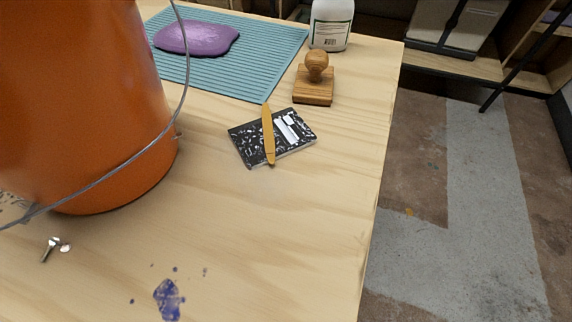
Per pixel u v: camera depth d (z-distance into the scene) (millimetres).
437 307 909
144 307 247
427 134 1417
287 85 459
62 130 196
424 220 1109
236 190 327
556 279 971
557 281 967
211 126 395
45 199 253
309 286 261
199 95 439
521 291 944
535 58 1707
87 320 241
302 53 523
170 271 267
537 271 987
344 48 524
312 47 522
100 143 227
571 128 1353
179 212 308
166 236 290
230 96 435
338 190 329
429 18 1423
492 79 1397
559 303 922
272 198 321
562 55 1543
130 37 214
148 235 290
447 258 1013
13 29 141
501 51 1565
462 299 926
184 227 297
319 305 250
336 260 276
